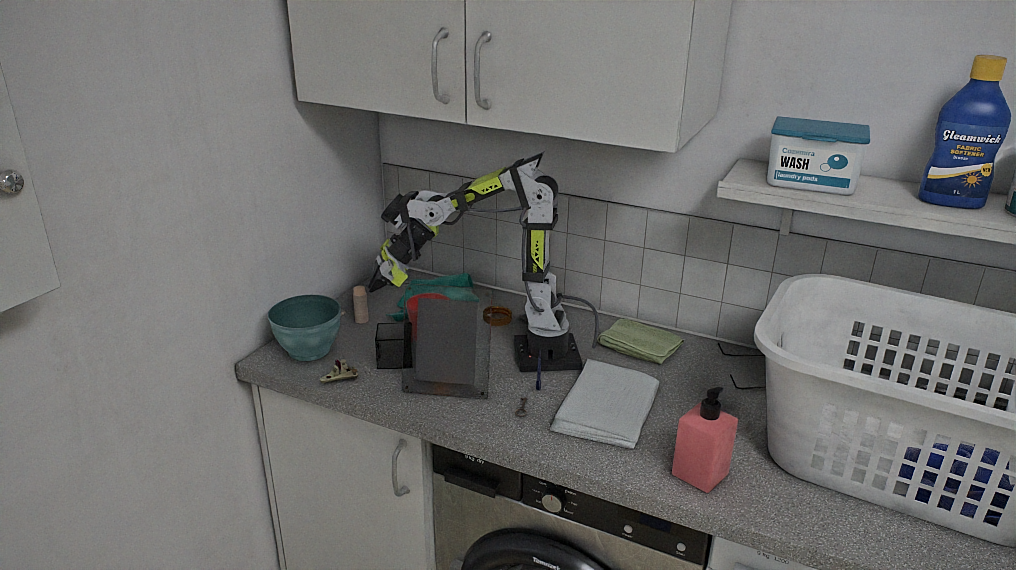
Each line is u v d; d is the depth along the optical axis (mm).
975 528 1279
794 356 1285
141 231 1454
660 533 1475
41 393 1336
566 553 1576
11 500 1327
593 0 1345
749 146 1668
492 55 1470
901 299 1507
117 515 1543
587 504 1528
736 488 1391
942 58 1448
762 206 1707
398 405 1608
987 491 1233
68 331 1359
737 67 1615
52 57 1232
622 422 1526
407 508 1737
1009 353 1438
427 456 1671
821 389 1292
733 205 1735
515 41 1438
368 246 2150
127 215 1419
